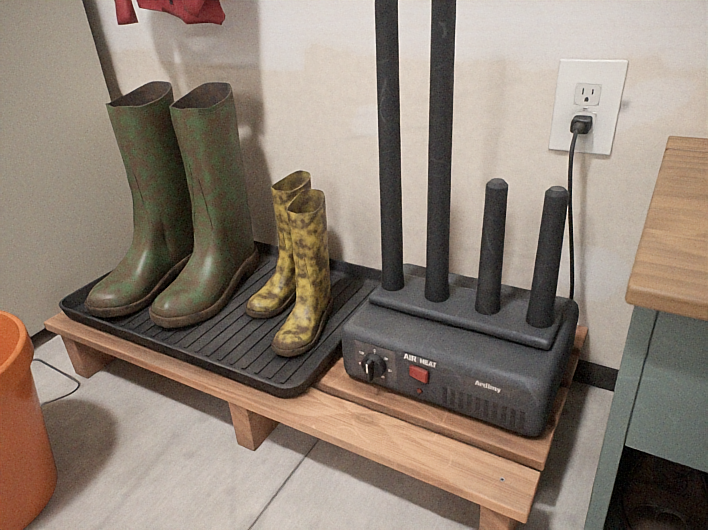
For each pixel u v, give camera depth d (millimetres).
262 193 1217
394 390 856
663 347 505
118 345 996
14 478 789
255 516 829
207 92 1055
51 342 1237
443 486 716
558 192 680
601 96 795
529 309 775
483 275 781
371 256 1147
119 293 1044
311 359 922
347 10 927
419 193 1021
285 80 1051
